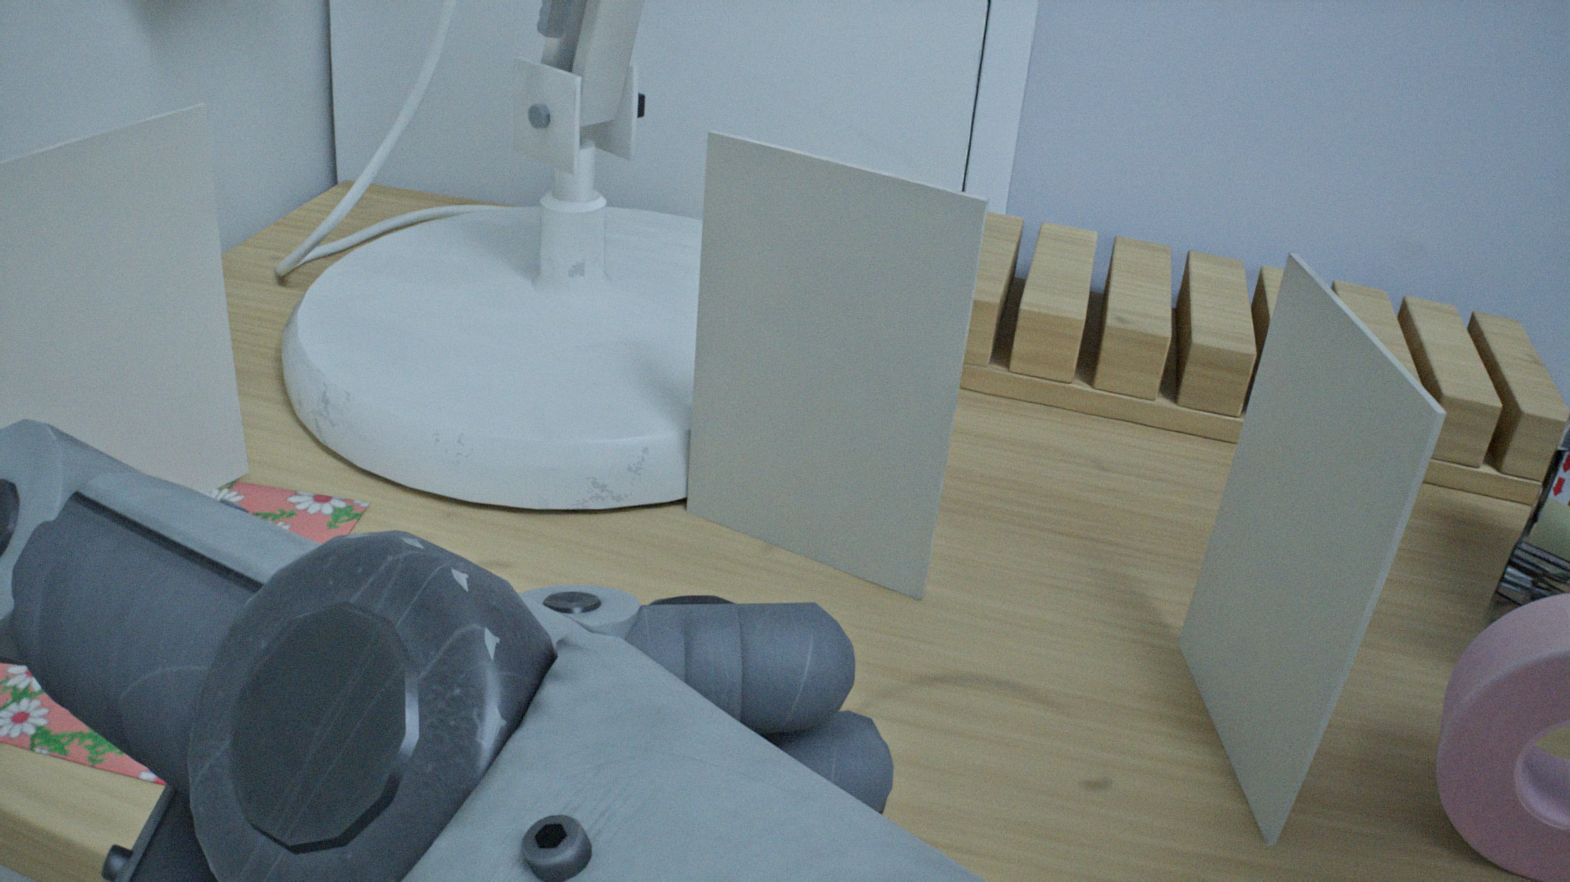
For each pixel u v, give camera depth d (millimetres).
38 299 300
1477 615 368
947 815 288
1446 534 407
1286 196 506
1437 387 426
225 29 515
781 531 371
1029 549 383
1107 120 512
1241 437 314
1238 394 439
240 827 60
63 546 78
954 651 339
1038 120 519
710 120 555
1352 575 255
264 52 547
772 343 345
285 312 478
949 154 536
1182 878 275
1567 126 460
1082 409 458
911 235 313
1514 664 257
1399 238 501
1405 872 277
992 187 537
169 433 350
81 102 441
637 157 572
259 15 536
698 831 51
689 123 558
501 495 372
